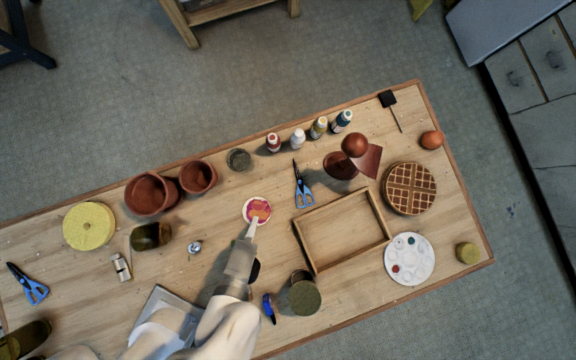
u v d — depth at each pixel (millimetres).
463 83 1630
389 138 677
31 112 1504
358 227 640
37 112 1506
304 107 1570
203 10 1397
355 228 640
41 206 1443
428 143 641
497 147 1587
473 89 1627
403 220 652
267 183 651
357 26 1648
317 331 613
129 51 1572
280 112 1561
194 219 634
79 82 1537
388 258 632
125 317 600
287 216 643
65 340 589
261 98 1567
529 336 1457
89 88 1535
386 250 631
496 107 1614
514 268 1501
